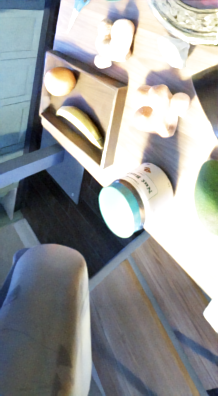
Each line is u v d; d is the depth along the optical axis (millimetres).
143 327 908
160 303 1117
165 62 490
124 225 420
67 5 701
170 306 1083
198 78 341
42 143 2222
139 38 532
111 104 587
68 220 2004
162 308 1111
